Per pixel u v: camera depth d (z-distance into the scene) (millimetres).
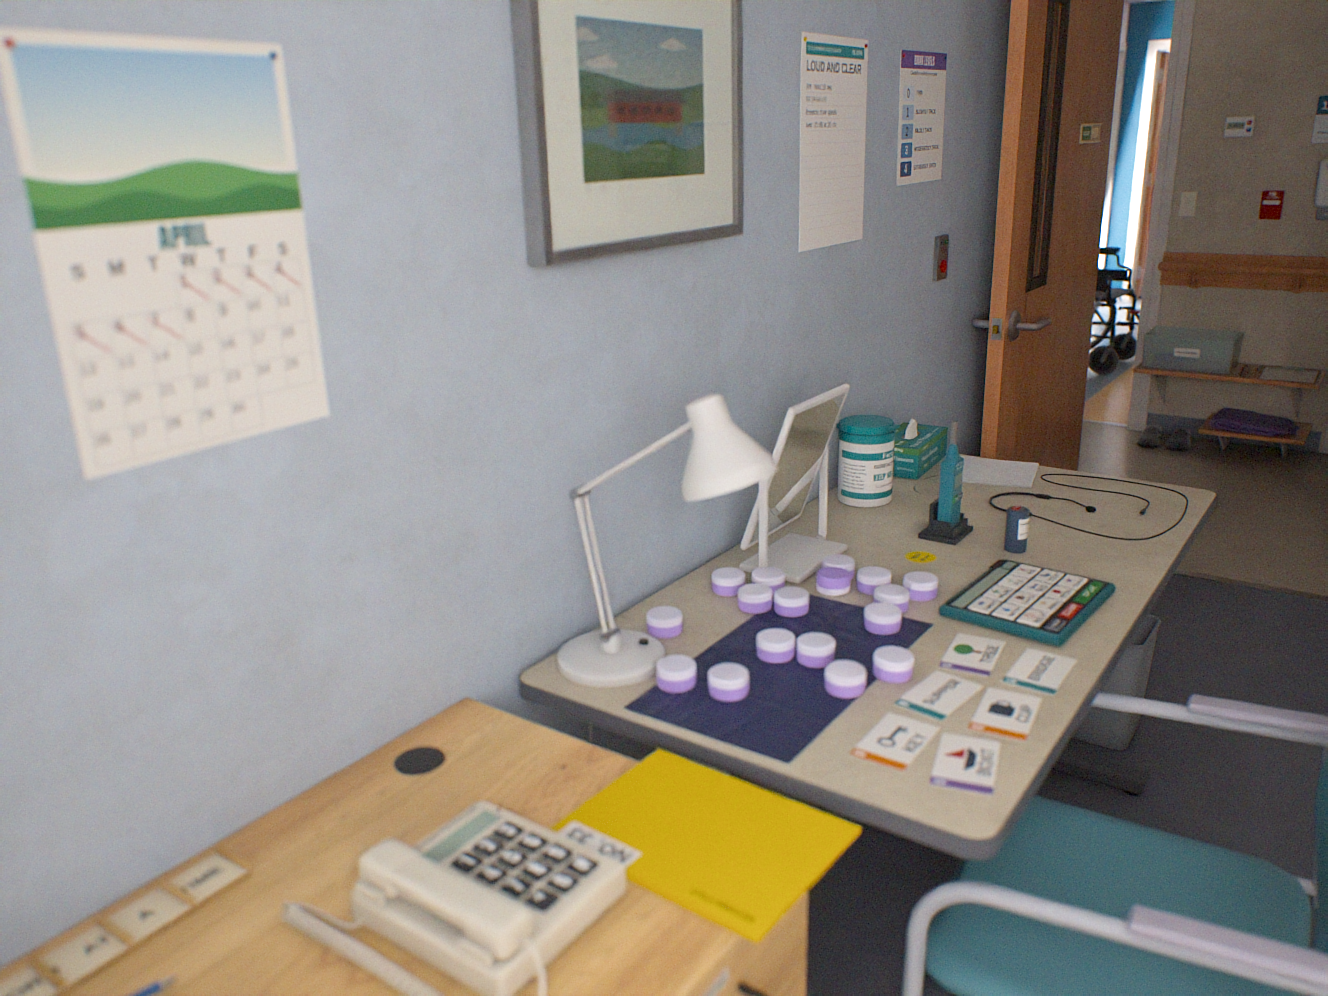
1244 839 2375
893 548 2101
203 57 1102
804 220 2198
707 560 2103
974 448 3323
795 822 1262
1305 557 3897
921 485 2471
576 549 1753
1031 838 1673
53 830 1107
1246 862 1597
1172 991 1372
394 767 1409
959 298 3006
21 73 966
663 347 1863
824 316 2345
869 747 1420
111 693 1134
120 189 1055
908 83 2500
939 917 1513
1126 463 5043
